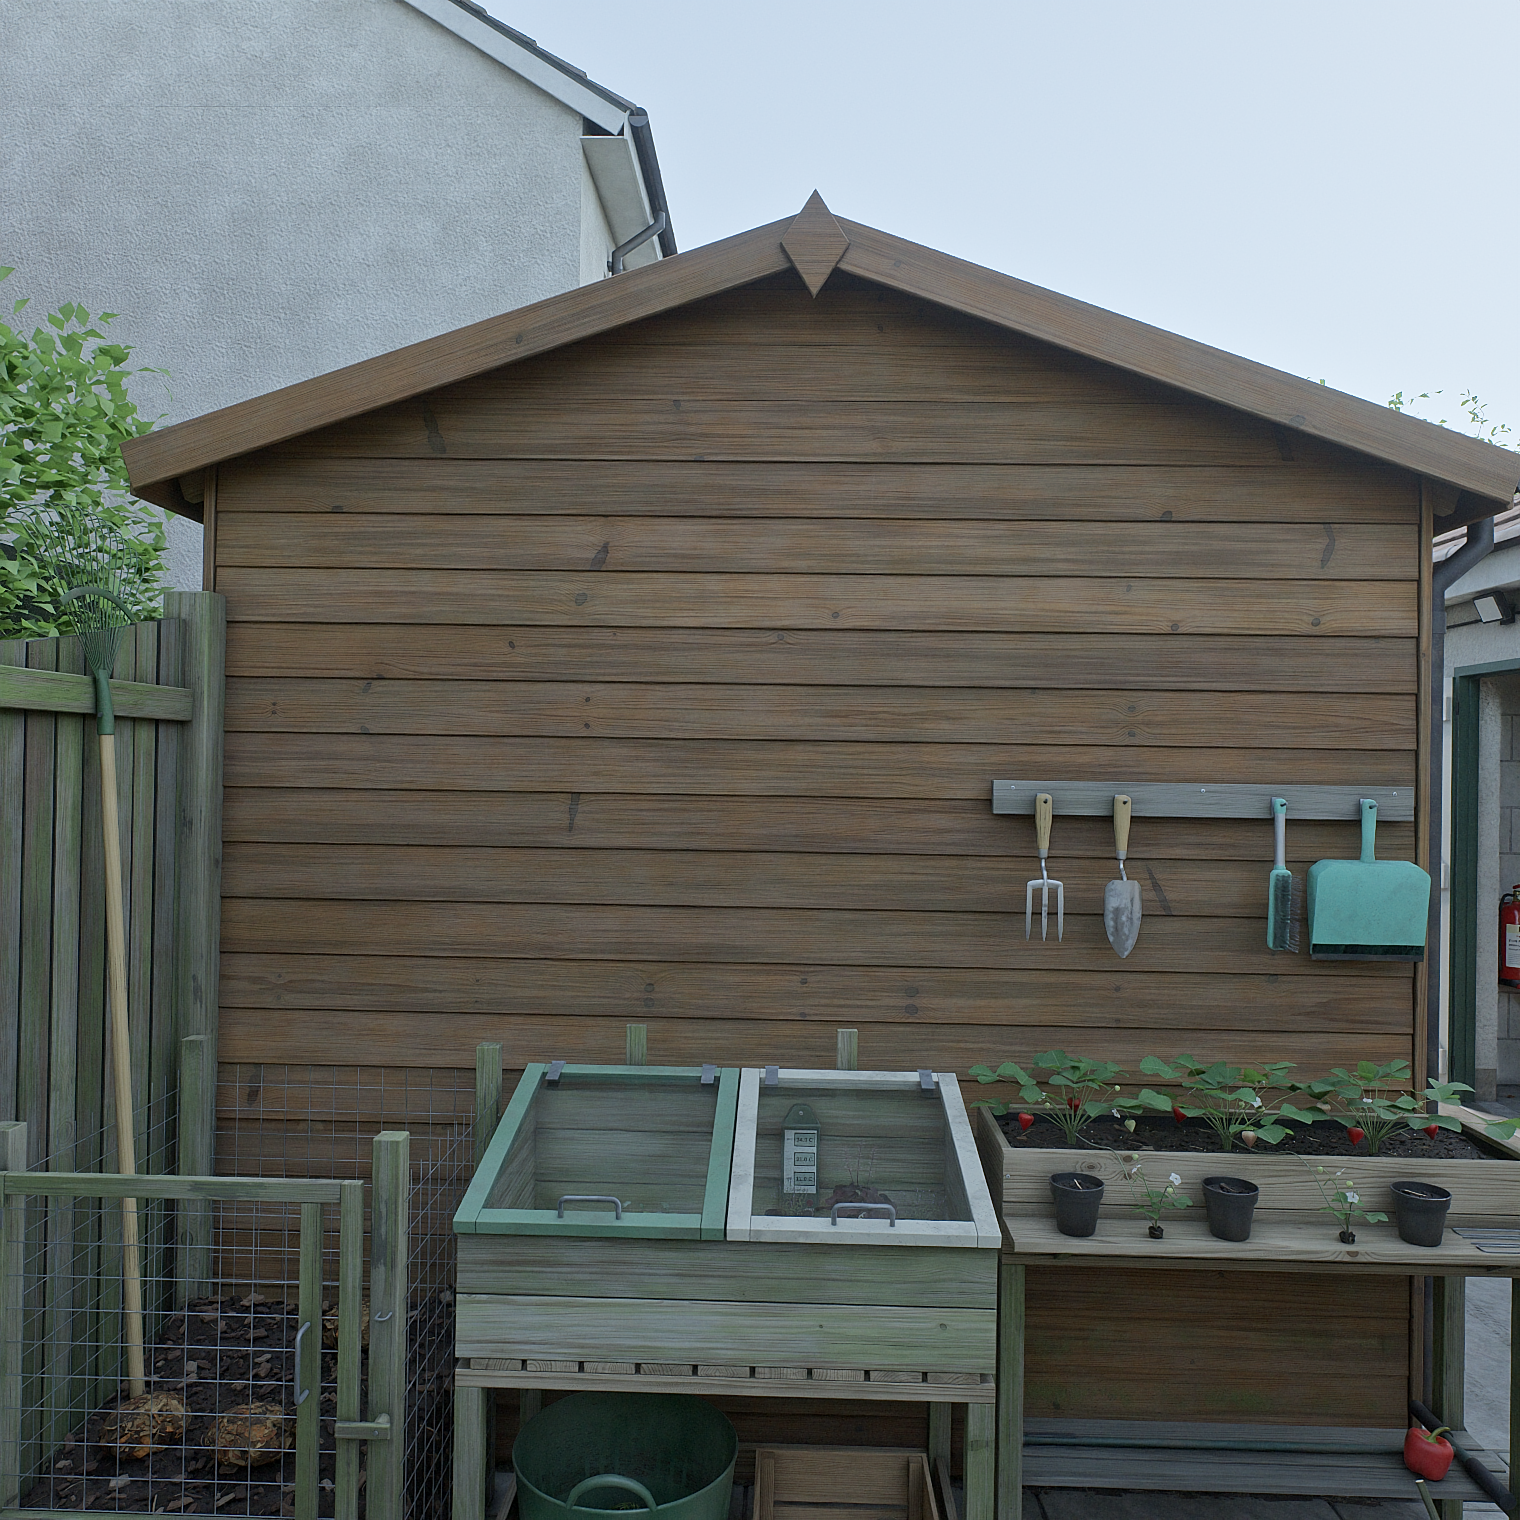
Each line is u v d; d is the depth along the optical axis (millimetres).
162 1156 2443
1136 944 2523
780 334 2556
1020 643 2537
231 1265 2570
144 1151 2375
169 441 2455
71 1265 2137
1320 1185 2110
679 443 2560
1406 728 2510
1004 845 2531
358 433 2579
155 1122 2414
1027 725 2532
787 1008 2540
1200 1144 2288
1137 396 2533
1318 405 2390
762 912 2548
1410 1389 2495
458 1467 1878
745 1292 1868
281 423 2449
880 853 2538
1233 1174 2114
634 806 2557
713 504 2554
